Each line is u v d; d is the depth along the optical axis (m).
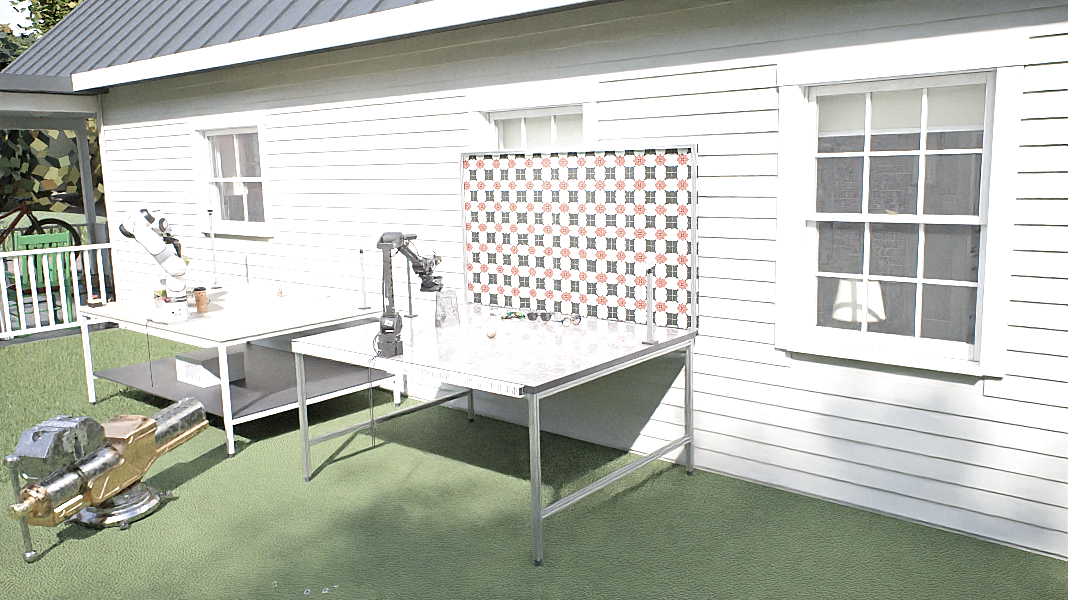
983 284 3.550
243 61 6.305
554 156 4.823
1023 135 3.351
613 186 4.597
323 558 3.644
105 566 3.638
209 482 4.565
